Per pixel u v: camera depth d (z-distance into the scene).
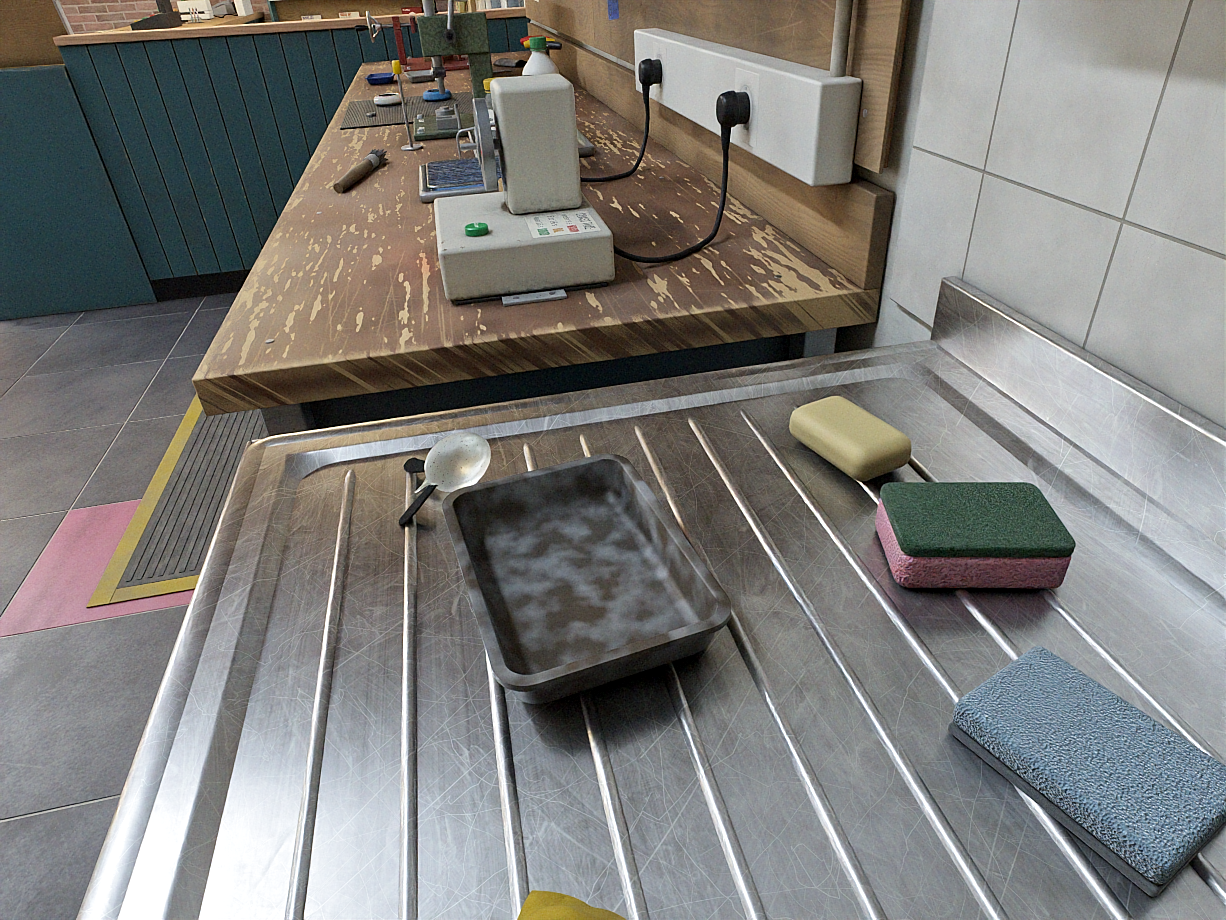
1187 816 0.306
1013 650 0.408
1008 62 0.589
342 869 0.329
